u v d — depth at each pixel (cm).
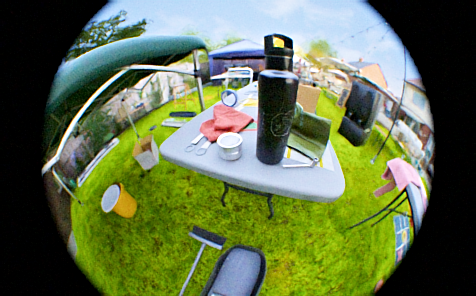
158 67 40.0
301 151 28.0
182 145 34.3
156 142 167.9
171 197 92.5
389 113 294.3
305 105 51.1
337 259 37.6
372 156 112.6
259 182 23.5
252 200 93.6
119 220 62.6
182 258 53.4
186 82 479.0
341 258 35.7
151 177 110.4
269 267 49.3
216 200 94.8
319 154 26.2
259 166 26.5
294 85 14.5
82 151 104.5
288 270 44.7
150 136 141.8
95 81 35.3
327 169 23.9
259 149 25.3
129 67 25.2
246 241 66.9
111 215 62.4
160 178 112.8
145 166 118.9
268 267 48.2
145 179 108.2
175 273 41.1
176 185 106.3
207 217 81.7
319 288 23.1
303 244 57.8
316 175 23.0
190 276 41.0
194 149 32.4
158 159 135.2
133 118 277.5
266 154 24.4
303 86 43.7
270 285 37.6
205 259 54.4
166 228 71.0
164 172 118.1
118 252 35.6
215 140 34.3
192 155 30.4
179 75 419.9
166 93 416.8
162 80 349.1
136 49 22.1
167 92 420.3
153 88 321.9
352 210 64.9
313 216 74.4
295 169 25.0
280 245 61.6
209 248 61.6
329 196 18.8
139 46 22.5
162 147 34.2
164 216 77.8
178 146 34.0
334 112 265.0
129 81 90.8
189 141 35.8
